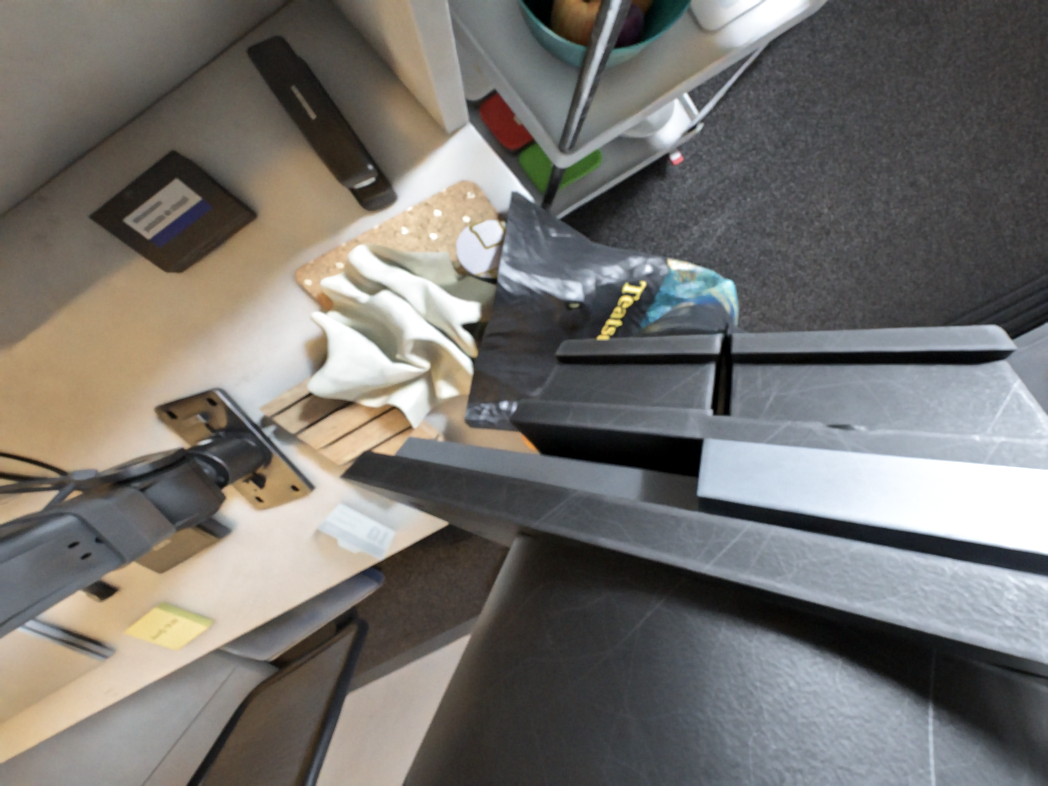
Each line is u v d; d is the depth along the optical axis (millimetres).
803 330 1180
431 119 307
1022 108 1004
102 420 371
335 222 327
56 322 335
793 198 1033
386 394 360
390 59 274
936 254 1130
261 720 697
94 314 336
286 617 837
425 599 1441
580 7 410
